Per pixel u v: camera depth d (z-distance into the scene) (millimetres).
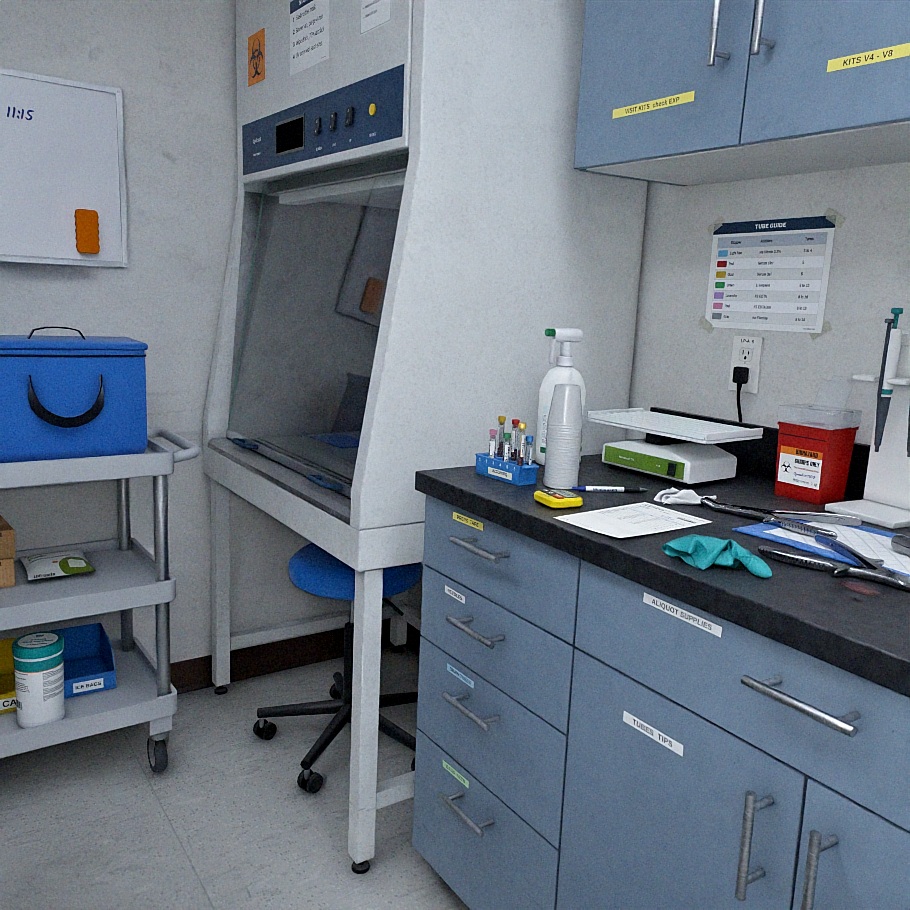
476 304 1727
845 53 1210
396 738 2228
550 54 1717
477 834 1488
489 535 1471
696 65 1423
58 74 2142
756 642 1023
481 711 1530
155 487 2026
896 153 1388
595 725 1275
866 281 1535
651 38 1500
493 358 1775
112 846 1902
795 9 1269
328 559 2180
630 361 2000
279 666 2783
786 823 1007
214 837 1943
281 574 2733
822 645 922
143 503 2447
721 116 1388
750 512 1367
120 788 2114
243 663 2711
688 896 1145
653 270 1950
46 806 2035
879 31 1169
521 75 1688
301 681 2713
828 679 947
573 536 1249
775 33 1299
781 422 1529
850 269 1558
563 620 1320
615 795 1250
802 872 994
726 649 1061
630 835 1229
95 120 2196
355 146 1791
